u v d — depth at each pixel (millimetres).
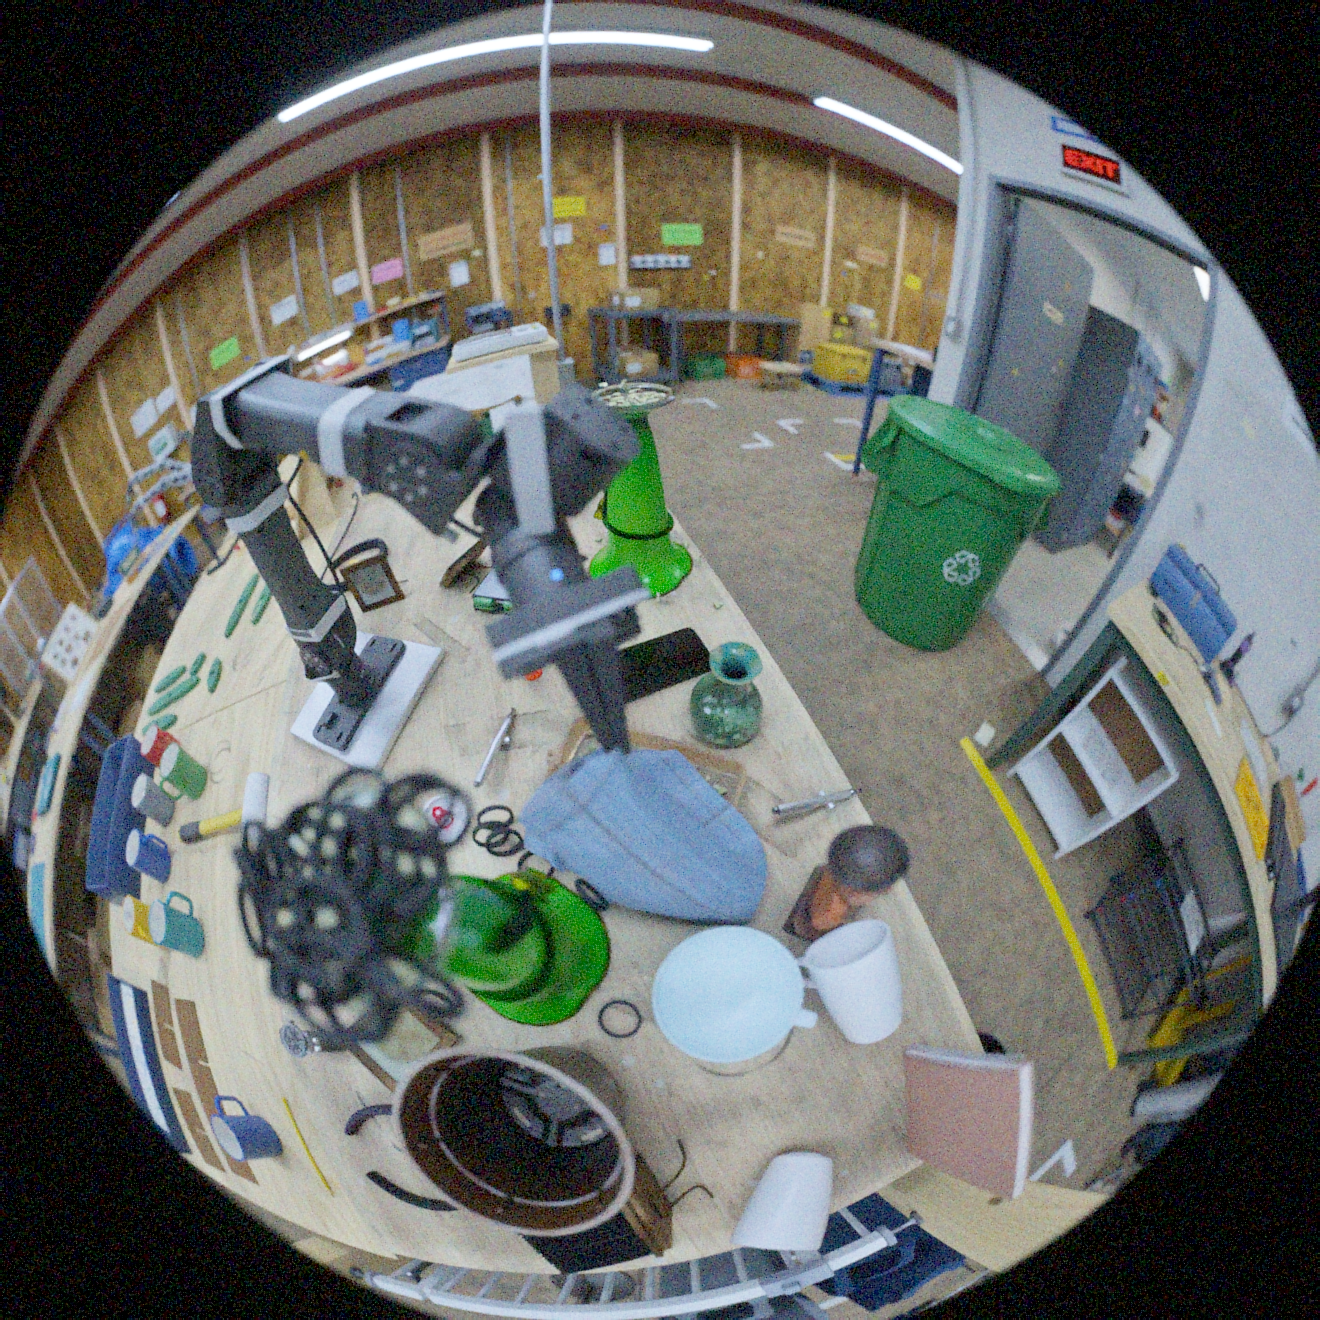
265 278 1411
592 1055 293
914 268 3388
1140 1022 489
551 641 246
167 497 2225
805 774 473
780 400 3508
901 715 1449
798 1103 254
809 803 424
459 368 746
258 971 301
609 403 461
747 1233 118
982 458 966
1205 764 435
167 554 1249
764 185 2404
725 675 475
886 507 1395
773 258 3209
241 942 319
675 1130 242
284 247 1278
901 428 1160
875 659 1607
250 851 123
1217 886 493
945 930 978
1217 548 522
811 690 1522
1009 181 432
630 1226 146
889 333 4214
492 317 2787
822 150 1845
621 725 297
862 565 1710
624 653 569
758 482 2427
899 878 240
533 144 1567
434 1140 144
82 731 515
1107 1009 612
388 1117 208
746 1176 201
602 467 231
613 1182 143
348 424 201
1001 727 1397
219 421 160
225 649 666
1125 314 1016
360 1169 141
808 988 331
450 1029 294
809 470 2562
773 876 405
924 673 1563
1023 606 1830
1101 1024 583
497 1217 95
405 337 2439
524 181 1912
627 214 2514
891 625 1630
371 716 502
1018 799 1209
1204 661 572
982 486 1013
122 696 1116
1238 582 455
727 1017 314
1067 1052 575
